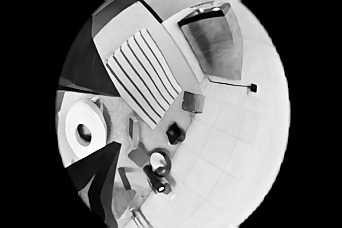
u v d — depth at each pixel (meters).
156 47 0.310
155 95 0.366
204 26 0.321
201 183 0.370
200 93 0.570
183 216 0.310
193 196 0.354
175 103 0.452
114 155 0.061
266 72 0.339
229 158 0.349
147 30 0.265
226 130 0.418
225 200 0.255
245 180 0.250
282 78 0.209
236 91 0.471
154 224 0.335
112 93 0.056
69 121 0.125
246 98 0.412
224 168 0.342
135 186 0.394
